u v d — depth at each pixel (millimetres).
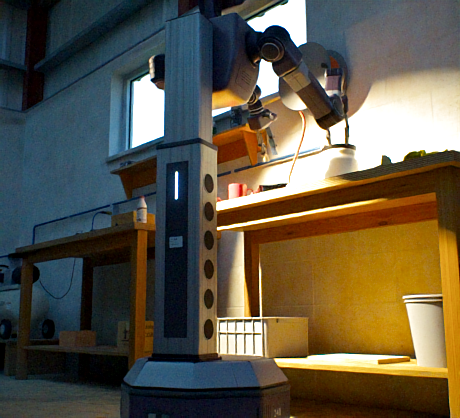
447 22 2610
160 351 1789
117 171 4226
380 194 2085
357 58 2954
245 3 3751
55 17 6187
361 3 2976
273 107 3353
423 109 2647
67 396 3117
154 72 2220
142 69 4650
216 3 2155
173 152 1882
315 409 2611
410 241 2618
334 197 2233
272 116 2472
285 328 2626
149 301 4016
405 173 1991
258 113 2497
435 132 2590
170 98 1940
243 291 3357
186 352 1748
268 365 1832
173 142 1885
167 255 1829
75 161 5049
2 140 5757
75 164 5042
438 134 2579
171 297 1799
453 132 2528
